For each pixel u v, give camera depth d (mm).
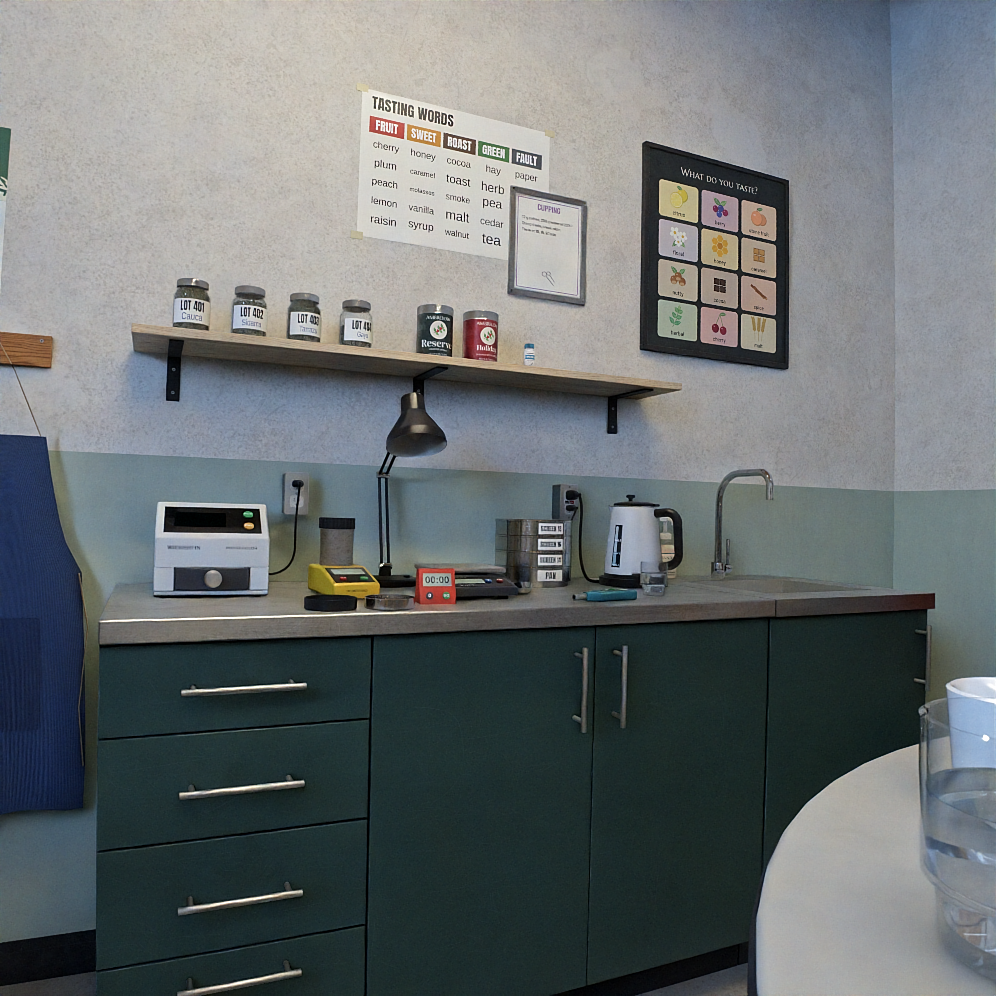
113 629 1205
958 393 2602
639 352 2365
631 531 1998
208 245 1854
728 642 1734
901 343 2814
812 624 1841
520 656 1520
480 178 2151
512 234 2180
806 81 2678
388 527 1947
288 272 1932
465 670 1471
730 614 1712
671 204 2402
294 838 1335
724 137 2518
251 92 1898
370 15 2027
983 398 2519
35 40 1699
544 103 2241
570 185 2273
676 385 2150
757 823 1765
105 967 1206
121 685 1226
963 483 2576
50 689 1649
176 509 1580
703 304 2448
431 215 2090
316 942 1347
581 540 2108
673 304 2399
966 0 2583
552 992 1540
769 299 2563
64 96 1724
